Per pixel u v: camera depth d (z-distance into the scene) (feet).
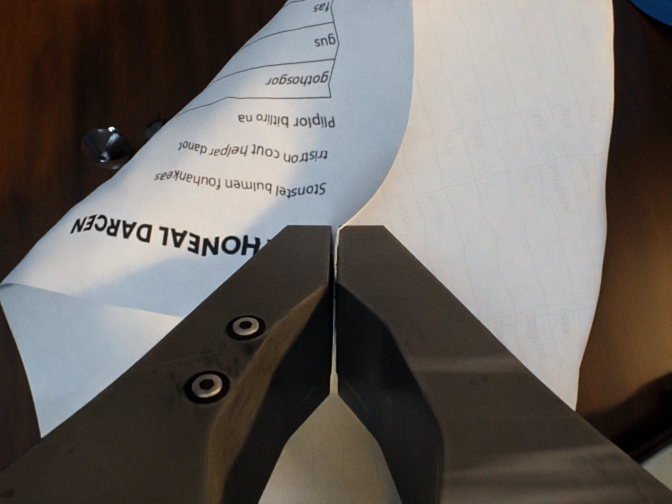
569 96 0.450
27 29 0.561
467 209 0.446
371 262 0.270
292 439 0.441
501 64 0.468
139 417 0.172
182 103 0.545
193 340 0.211
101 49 0.558
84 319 0.449
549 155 0.439
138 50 0.560
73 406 0.445
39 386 0.440
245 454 0.205
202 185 0.366
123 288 0.356
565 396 0.402
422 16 0.486
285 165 0.368
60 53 0.554
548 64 0.457
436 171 0.463
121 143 0.496
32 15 0.567
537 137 0.445
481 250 0.432
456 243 0.440
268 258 0.274
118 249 0.359
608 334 0.505
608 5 0.465
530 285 0.414
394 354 0.214
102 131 0.485
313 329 0.254
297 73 0.366
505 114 0.458
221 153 0.369
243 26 0.576
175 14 0.576
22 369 0.460
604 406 0.484
